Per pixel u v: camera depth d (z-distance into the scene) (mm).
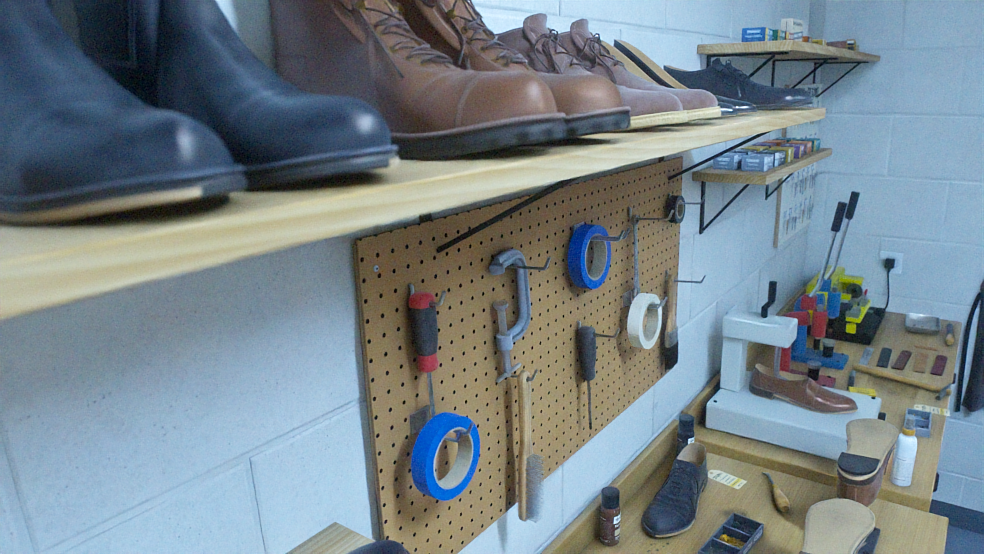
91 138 310
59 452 575
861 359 2283
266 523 768
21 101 339
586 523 1390
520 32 845
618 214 1333
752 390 1887
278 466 771
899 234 2674
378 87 573
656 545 1402
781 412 1785
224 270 683
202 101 436
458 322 969
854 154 2702
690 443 1629
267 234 342
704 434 1840
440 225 908
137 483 637
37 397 555
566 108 615
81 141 311
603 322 1345
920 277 2665
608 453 1510
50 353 559
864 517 1151
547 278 1149
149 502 653
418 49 583
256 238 337
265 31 681
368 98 583
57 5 525
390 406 877
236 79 441
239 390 716
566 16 1130
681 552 1377
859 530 1114
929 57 2470
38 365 552
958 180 2513
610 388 1415
